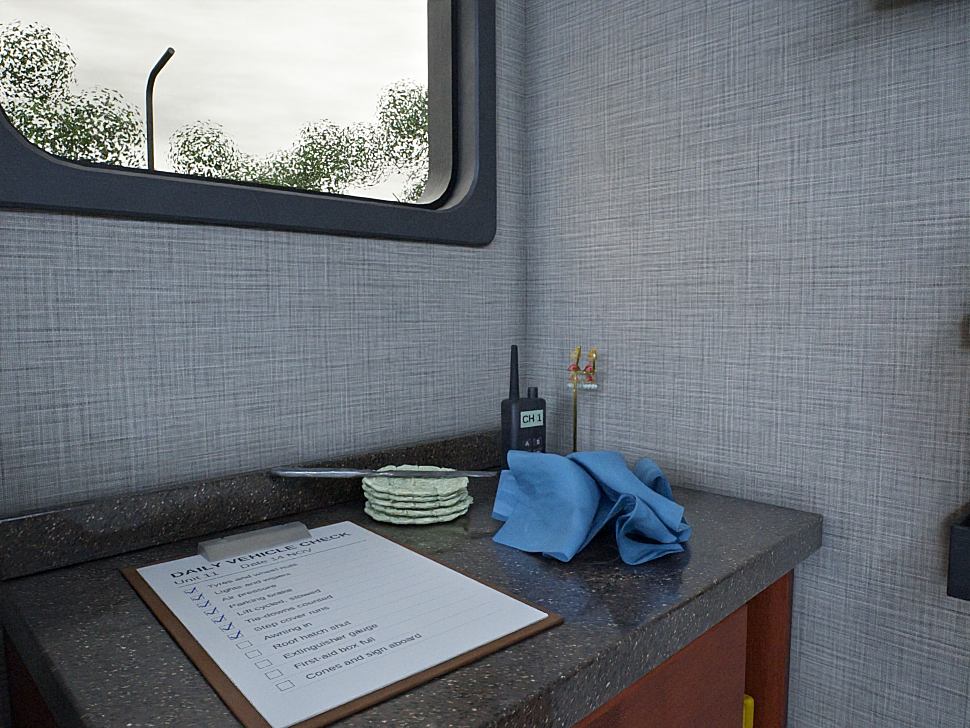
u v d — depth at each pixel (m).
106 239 0.626
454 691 0.403
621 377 0.930
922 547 0.678
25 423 0.586
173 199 0.659
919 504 0.678
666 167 0.863
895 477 0.693
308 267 0.779
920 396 0.673
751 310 0.794
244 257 0.723
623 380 0.928
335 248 0.803
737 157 0.796
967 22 0.624
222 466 0.717
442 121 0.975
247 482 0.716
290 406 0.771
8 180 0.561
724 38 0.798
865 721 0.724
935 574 0.671
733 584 0.586
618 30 0.902
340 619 0.487
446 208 0.927
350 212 0.805
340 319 0.812
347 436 0.827
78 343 0.614
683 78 0.839
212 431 0.707
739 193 0.797
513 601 0.516
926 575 0.676
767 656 0.780
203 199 0.680
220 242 0.704
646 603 0.523
